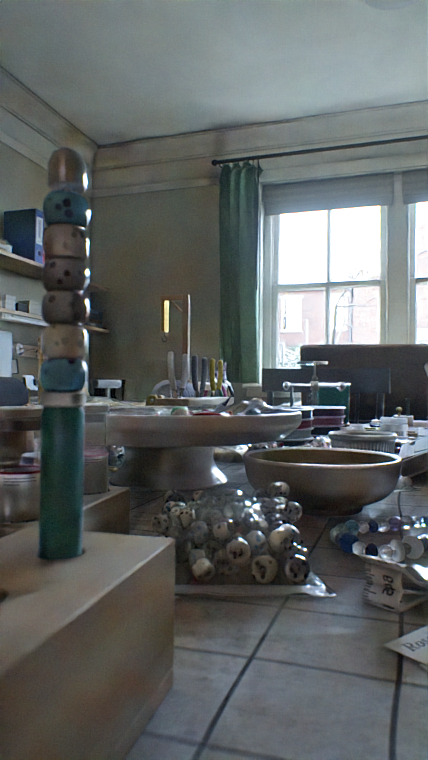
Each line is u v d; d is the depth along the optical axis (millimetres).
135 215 4111
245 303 3639
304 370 1862
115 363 4131
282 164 3782
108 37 2820
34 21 2702
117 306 4137
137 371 4074
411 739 138
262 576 241
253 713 148
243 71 3109
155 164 4072
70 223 145
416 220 3661
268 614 213
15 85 3241
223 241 3707
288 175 3752
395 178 3628
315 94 3342
